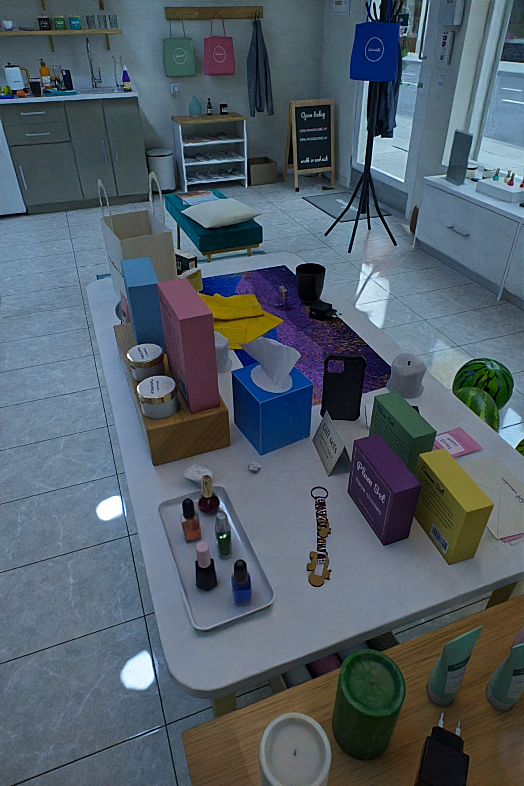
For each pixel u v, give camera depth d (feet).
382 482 2.456
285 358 2.940
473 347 8.771
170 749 4.024
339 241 12.890
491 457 3.091
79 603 5.032
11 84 13.662
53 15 13.710
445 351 8.678
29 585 5.196
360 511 2.776
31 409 7.521
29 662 4.577
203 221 9.208
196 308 2.731
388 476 2.449
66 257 12.232
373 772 1.854
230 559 2.534
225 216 9.236
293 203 15.497
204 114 16.292
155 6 14.362
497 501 2.813
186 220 9.863
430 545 2.600
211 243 9.313
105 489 6.237
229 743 1.933
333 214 14.552
